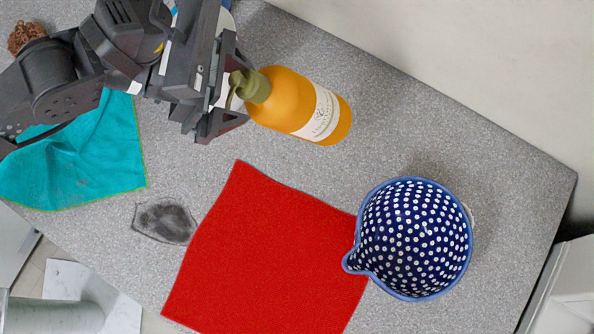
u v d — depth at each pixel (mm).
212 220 848
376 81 929
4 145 472
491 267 829
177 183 868
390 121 906
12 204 852
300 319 802
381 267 809
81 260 825
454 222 787
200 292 813
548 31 625
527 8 613
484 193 868
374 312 807
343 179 873
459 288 819
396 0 762
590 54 610
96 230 841
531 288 818
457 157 887
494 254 836
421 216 831
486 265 830
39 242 1728
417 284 782
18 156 870
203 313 803
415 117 909
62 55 463
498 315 804
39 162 875
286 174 875
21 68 445
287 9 969
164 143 889
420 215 832
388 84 927
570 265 788
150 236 839
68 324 1344
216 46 566
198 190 865
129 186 864
